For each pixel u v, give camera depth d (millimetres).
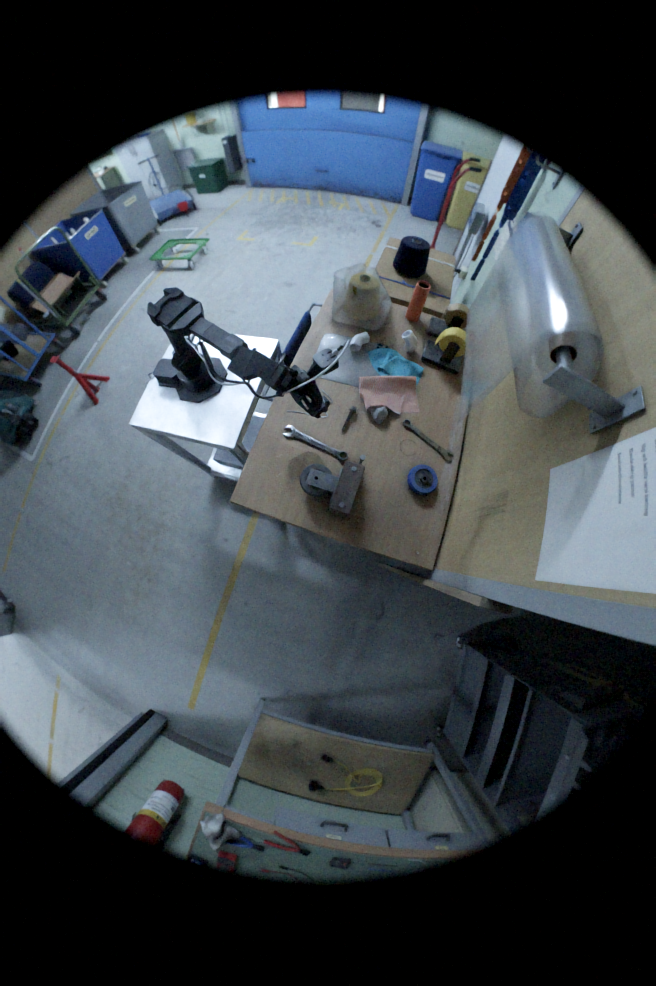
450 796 964
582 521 294
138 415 870
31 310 1792
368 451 851
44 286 1766
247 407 866
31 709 1274
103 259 2000
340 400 892
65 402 1896
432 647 1466
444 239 2348
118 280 2273
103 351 2009
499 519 529
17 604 1487
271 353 914
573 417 362
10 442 1705
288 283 2119
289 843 503
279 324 1996
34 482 1728
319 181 2508
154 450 1766
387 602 1538
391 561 1306
